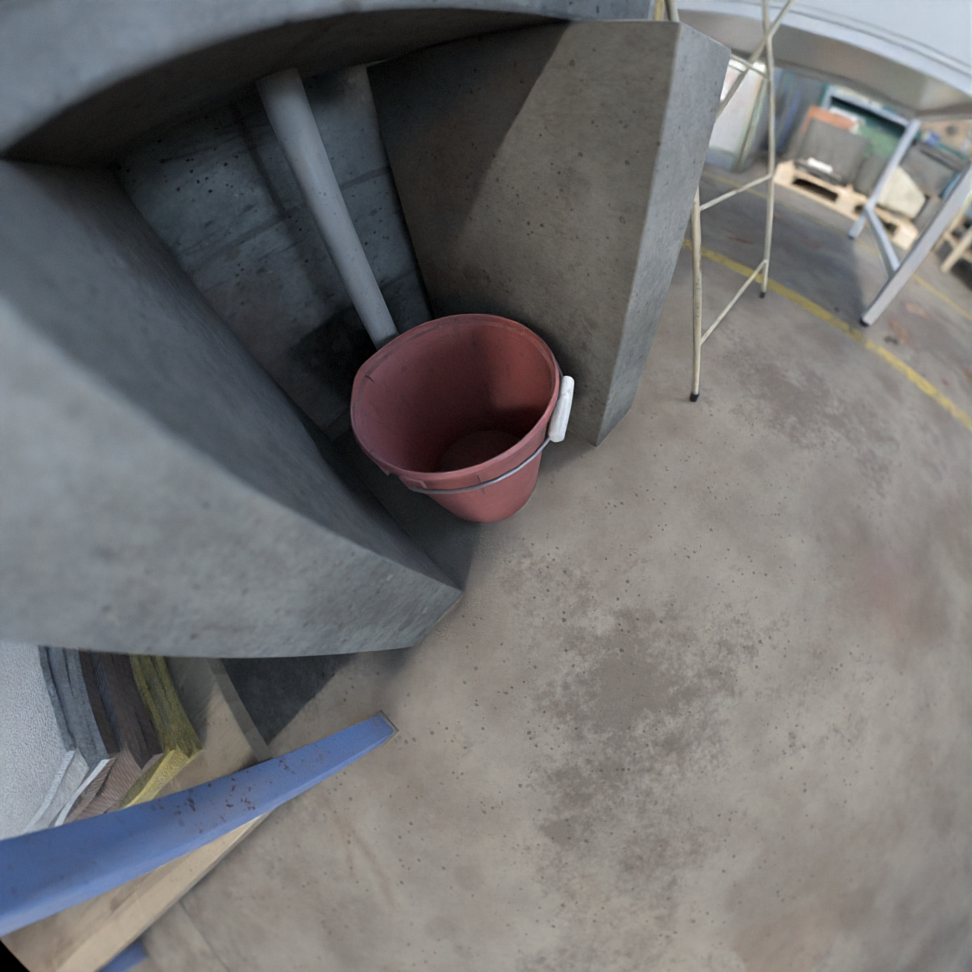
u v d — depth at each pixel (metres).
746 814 0.289
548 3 0.115
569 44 0.153
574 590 0.473
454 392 0.515
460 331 0.429
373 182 0.400
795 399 0.665
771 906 0.201
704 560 0.491
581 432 0.591
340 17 0.071
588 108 0.191
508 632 0.442
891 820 0.232
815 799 0.283
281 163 0.282
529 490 0.502
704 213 1.240
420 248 0.501
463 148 0.290
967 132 1.356
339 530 0.187
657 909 0.225
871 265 1.166
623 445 0.600
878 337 0.828
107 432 0.054
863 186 1.584
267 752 0.178
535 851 0.281
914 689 0.340
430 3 0.085
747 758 0.334
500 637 0.438
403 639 0.374
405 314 0.627
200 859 0.101
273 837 0.246
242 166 0.247
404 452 0.451
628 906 0.231
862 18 0.257
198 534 0.097
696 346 0.553
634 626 0.445
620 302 0.330
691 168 0.238
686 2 0.440
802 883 0.212
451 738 0.363
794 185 1.805
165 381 0.089
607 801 0.318
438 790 0.322
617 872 0.261
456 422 0.566
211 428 0.109
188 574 0.098
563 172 0.252
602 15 0.140
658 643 0.431
